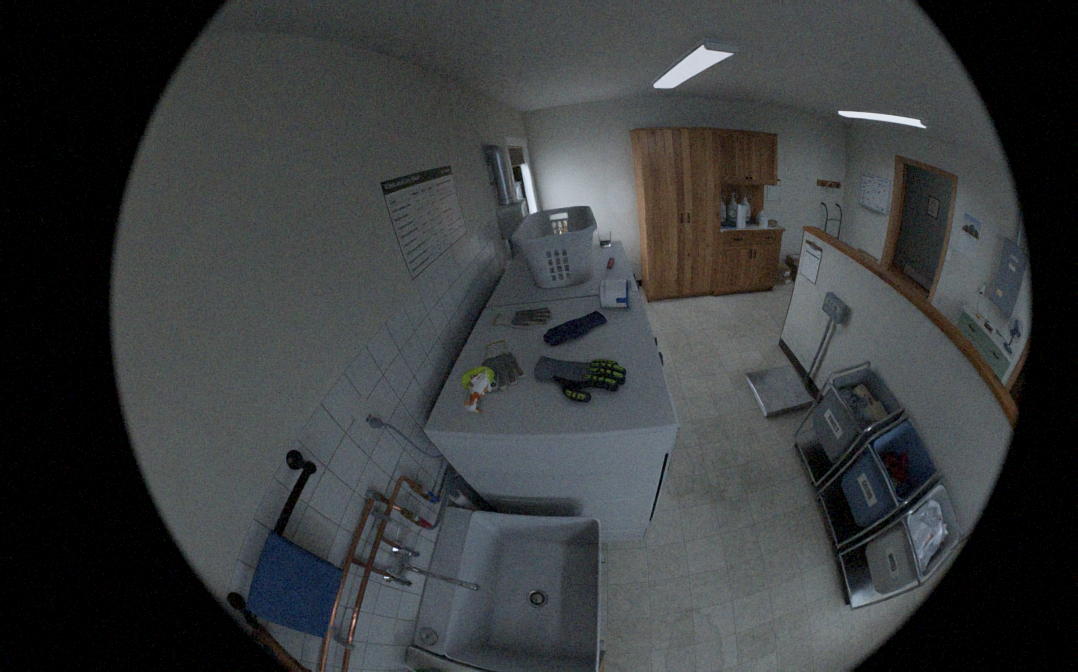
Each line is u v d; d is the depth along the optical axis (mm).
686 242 3051
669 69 1426
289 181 390
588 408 726
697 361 2501
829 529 883
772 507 1202
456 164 1271
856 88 857
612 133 2896
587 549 894
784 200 3072
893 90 553
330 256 545
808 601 556
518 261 1749
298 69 303
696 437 1833
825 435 1156
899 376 871
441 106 1079
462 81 1238
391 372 748
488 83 1413
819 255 1666
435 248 1073
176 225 118
